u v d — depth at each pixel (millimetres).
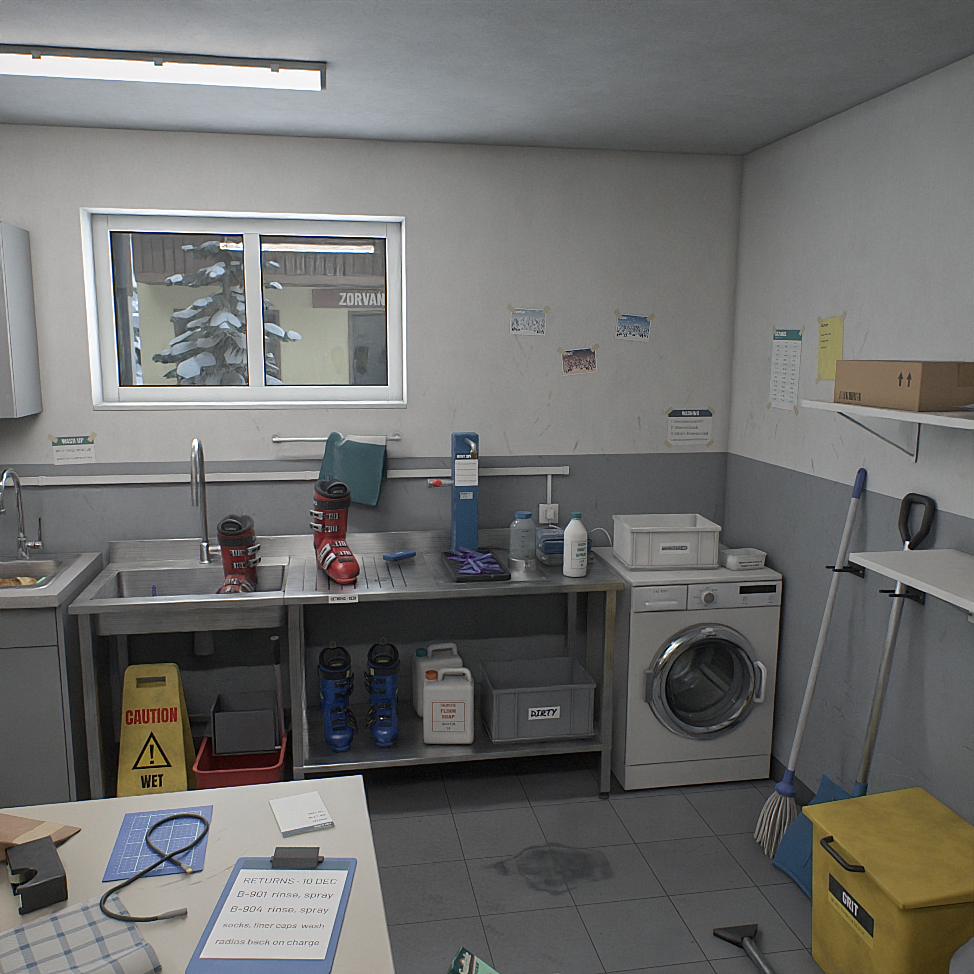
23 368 3152
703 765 3457
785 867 2907
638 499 3830
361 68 2512
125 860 1681
